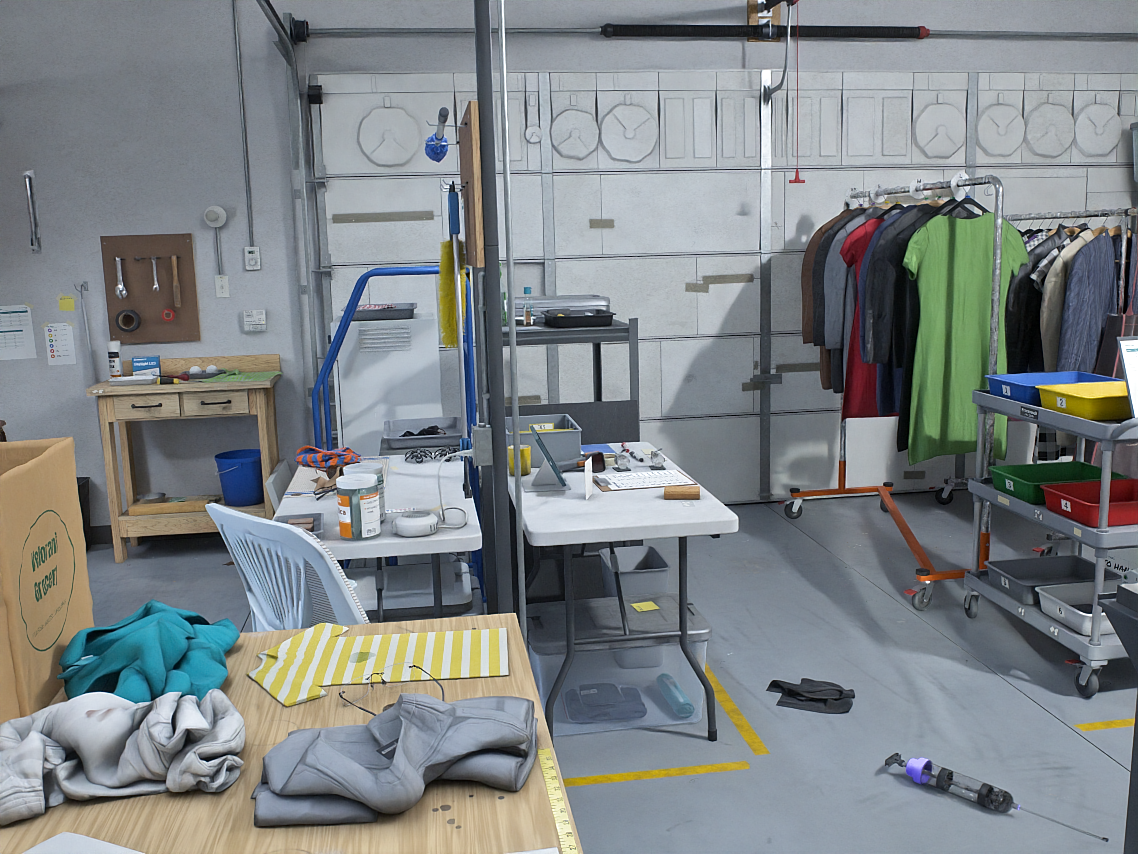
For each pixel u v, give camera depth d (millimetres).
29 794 1205
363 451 4579
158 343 5481
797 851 2616
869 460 6124
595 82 5535
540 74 5487
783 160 5754
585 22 5524
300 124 5285
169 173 5348
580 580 4277
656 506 3136
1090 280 4552
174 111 5301
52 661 1568
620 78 5549
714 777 2994
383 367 4530
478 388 3454
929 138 5832
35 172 5253
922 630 4060
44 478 1555
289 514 3161
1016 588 3858
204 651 1567
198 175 5370
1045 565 4101
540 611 3458
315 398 3966
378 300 5559
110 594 4762
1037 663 3711
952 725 3263
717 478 6005
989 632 4017
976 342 4380
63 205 5299
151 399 5126
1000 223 4039
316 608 2301
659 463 3641
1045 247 4933
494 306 2819
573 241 5659
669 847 2651
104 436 5133
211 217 5251
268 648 1720
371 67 5405
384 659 1650
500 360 2846
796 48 5709
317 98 5297
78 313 5397
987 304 4338
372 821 1186
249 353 5558
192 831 1176
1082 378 4004
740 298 5846
